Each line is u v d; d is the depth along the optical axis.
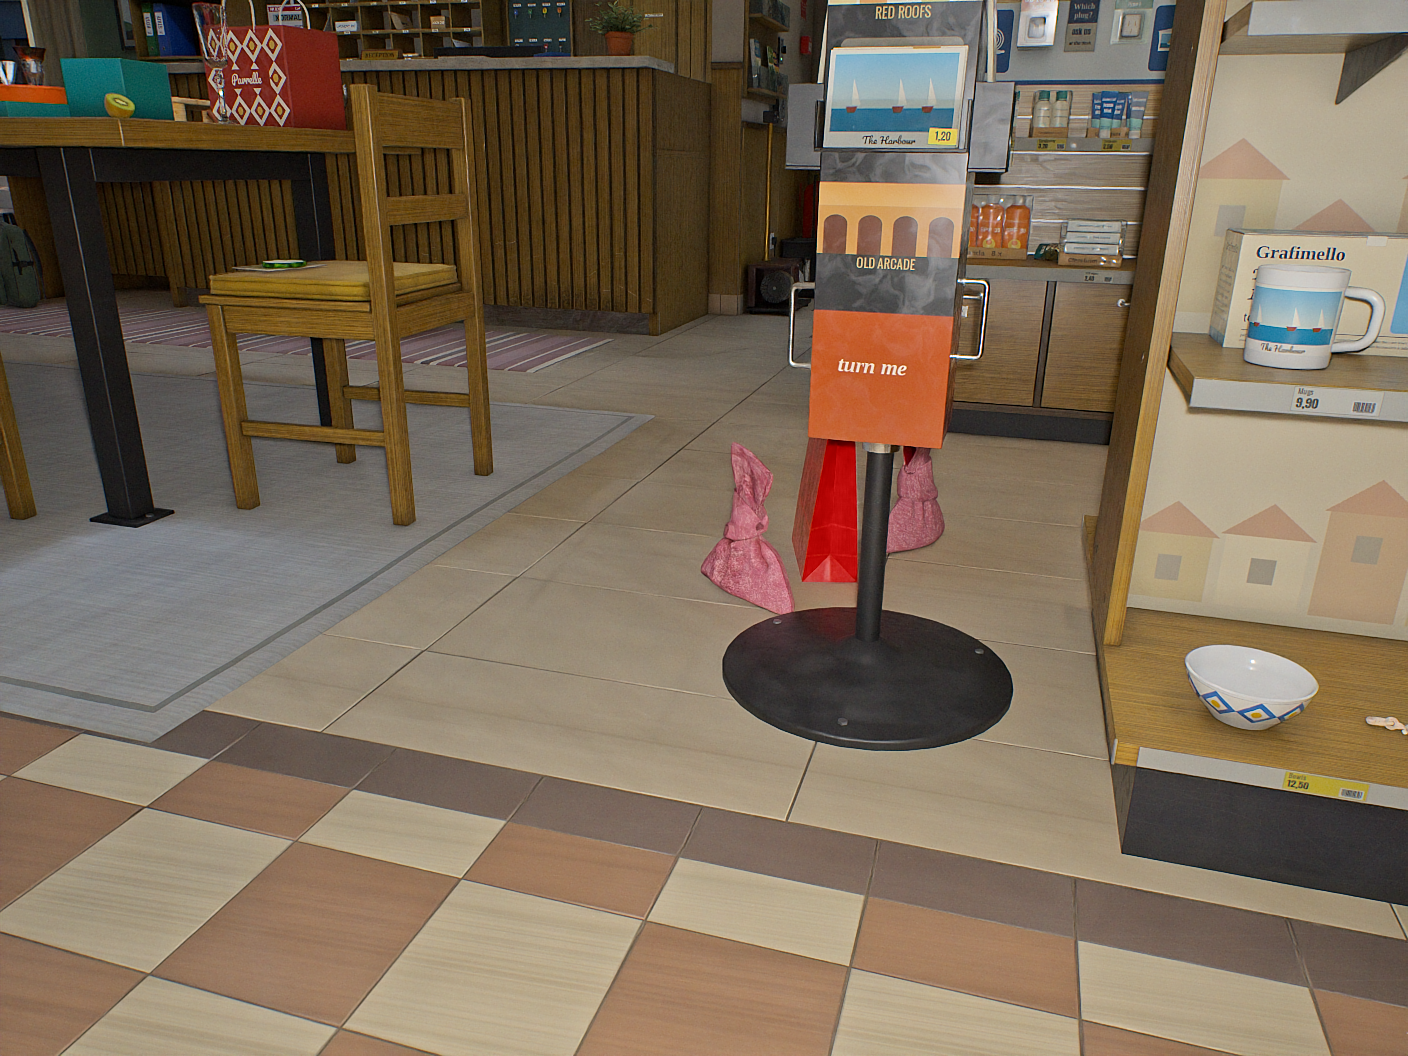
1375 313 0.957
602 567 1.866
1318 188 1.122
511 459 2.519
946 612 1.699
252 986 0.909
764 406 3.138
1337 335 1.071
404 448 2.004
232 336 2.024
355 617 1.648
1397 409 0.905
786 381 3.508
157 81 1.843
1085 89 2.825
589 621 1.645
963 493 2.324
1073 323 2.628
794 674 1.423
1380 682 1.144
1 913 0.994
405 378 3.474
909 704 1.353
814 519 1.773
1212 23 0.995
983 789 1.216
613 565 1.876
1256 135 1.123
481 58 4.139
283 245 4.740
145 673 1.447
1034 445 2.740
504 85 4.191
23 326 4.383
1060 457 2.627
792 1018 0.884
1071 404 2.694
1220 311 1.136
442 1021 0.875
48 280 5.269
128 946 0.954
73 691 1.396
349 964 0.936
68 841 1.098
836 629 1.549
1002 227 2.815
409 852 1.089
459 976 0.924
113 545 1.924
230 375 2.031
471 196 2.174
